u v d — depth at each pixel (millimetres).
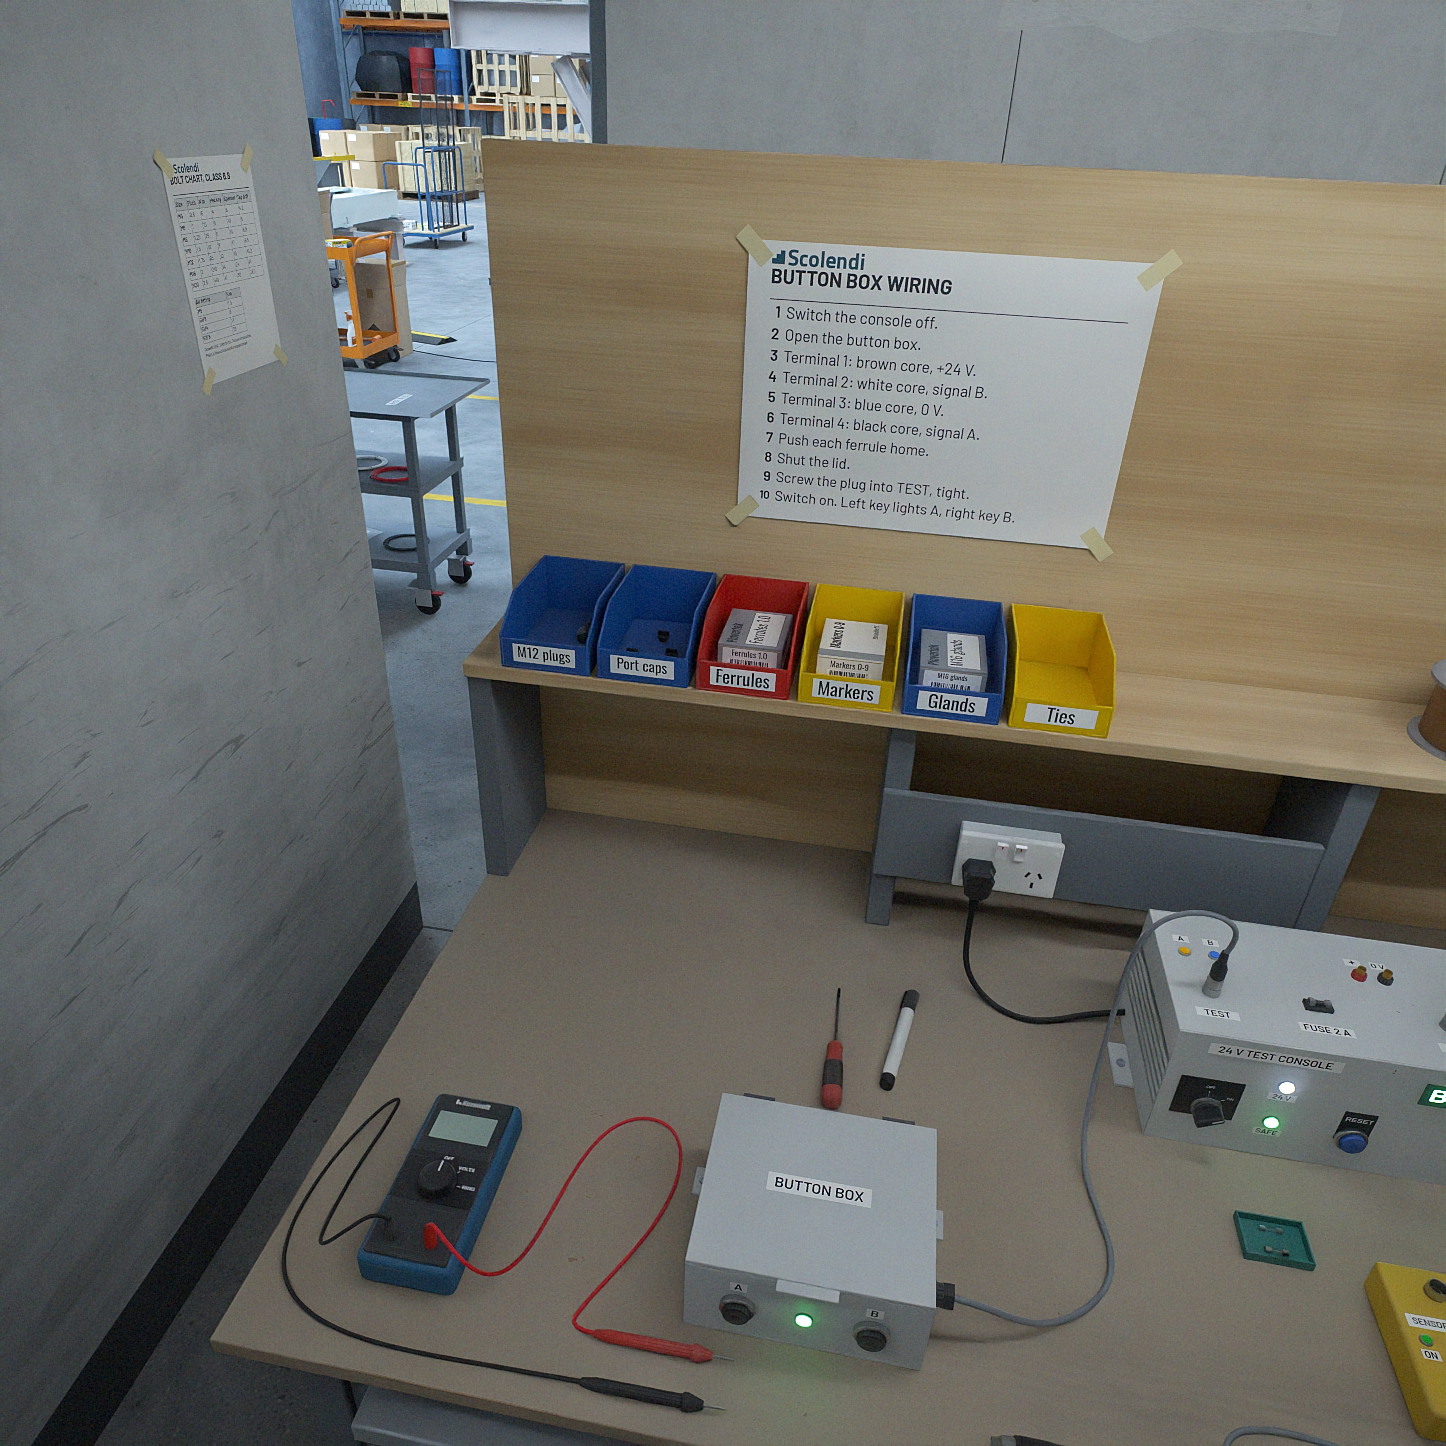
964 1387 854
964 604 1250
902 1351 854
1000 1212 991
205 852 1690
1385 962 1089
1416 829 1300
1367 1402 855
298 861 1978
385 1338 870
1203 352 1077
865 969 1264
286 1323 878
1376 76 2877
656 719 1416
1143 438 1129
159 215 1417
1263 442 1110
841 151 3192
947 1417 834
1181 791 1331
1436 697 1129
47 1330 1464
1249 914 1213
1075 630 1242
